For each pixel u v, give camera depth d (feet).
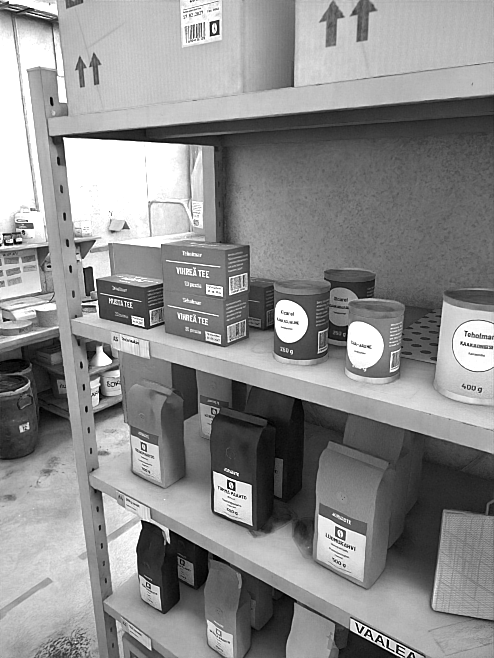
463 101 2.259
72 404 3.490
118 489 3.413
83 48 2.735
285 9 2.312
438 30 1.746
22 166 12.177
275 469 3.202
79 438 3.544
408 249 3.486
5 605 7.331
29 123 12.138
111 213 14.496
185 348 2.695
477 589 2.334
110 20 2.565
